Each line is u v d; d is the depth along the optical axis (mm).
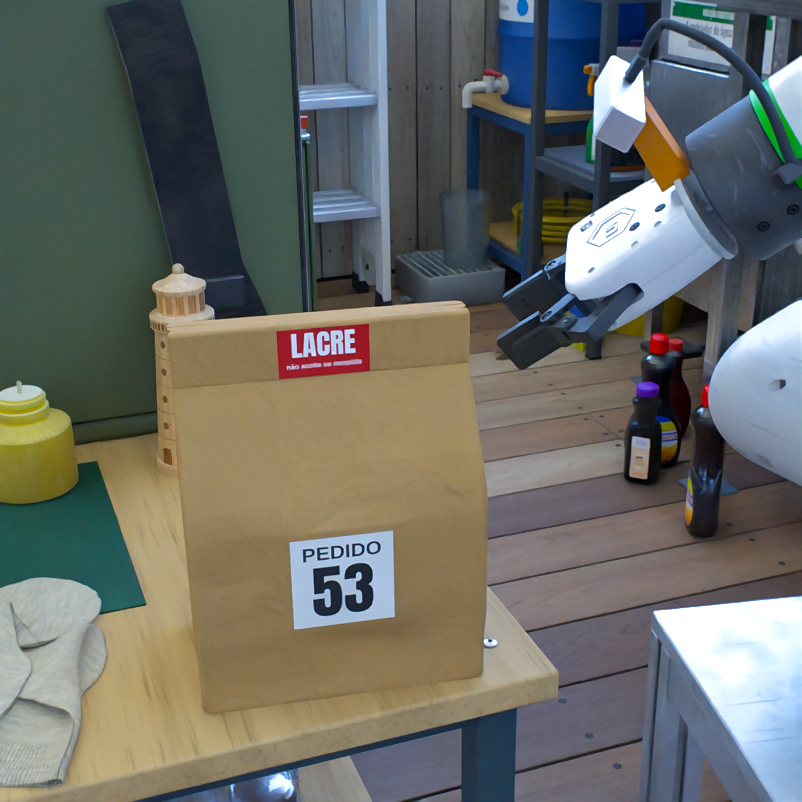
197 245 1067
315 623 739
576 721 1617
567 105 3084
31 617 847
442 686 777
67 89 1010
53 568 918
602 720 1618
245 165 1084
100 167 1042
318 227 3410
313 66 3250
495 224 3519
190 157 1038
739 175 780
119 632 840
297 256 1132
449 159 3473
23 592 881
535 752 1560
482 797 848
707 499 2028
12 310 1060
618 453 2383
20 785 695
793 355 890
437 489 733
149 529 976
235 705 755
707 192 791
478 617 764
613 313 830
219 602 726
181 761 715
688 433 2465
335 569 728
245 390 718
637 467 2241
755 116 779
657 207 830
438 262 3317
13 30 980
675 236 807
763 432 901
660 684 997
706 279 2404
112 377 1112
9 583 899
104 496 1027
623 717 1623
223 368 712
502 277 3238
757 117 781
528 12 3036
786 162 760
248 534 712
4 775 701
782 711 880
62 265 1061
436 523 738
